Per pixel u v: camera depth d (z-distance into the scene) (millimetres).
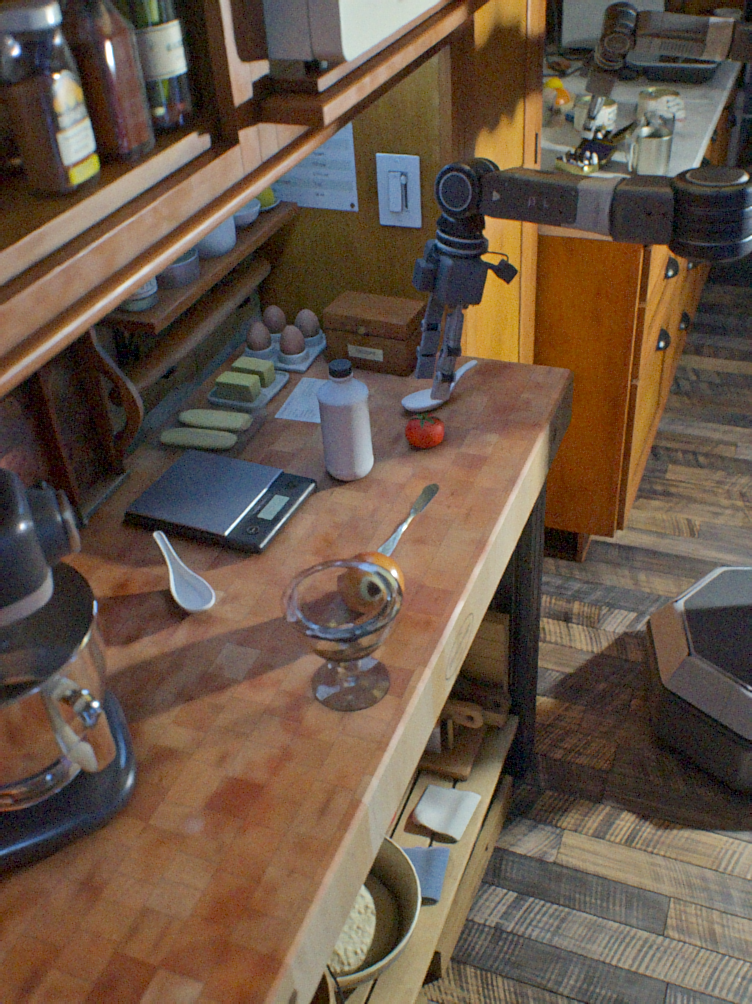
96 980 894
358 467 1445
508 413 1587
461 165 1289
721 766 2057
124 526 1414
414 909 1585
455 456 1502
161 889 962
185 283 1462
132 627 1250
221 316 1640
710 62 2852
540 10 1916
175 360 1541
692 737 2086
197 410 1623
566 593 2611
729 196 1128
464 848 1805
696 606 2171
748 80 3552
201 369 1732
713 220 1144
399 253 1725
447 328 1391
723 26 1959
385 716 1115
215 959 903
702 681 2039
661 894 1935
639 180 1196
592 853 2011
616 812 2083
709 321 3720
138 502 1415
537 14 1902
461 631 1272
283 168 1053
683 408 3269
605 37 1989
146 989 885
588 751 2210
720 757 2047
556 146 2557
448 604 1251
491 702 1909
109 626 1254
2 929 938
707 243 1161
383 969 1534
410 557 1325
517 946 1868
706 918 1890
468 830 1834
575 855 2010
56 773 1023
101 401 1427
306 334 1763
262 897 949
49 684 896
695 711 2046
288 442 1558
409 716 1119
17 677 1090
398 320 1645
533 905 1930
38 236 786
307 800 1033
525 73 1919
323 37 990
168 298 1432
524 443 1519
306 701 1138
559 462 2538
